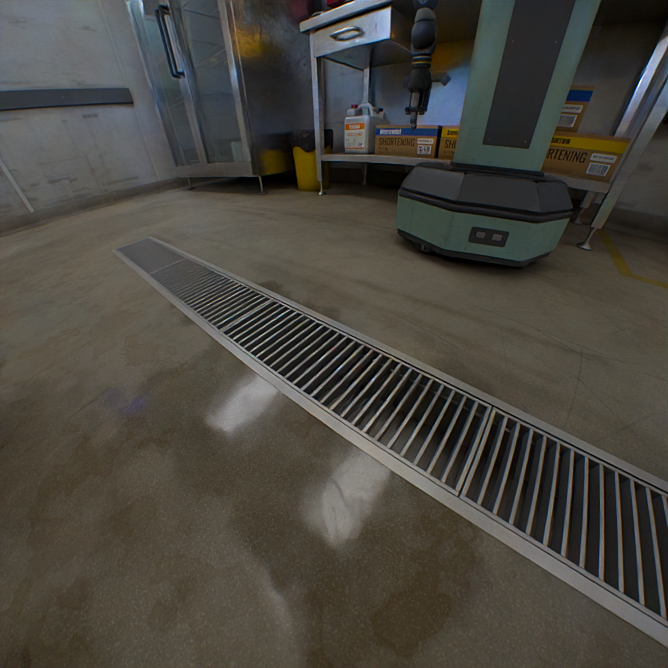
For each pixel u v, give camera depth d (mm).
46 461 283
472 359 422
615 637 153
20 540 212
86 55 1523
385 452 305
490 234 593
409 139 1170
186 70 1393
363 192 1621
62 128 1625
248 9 1053
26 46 1267
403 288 609
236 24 1053
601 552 201
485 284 625
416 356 433
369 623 180
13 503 240
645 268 736
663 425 296
